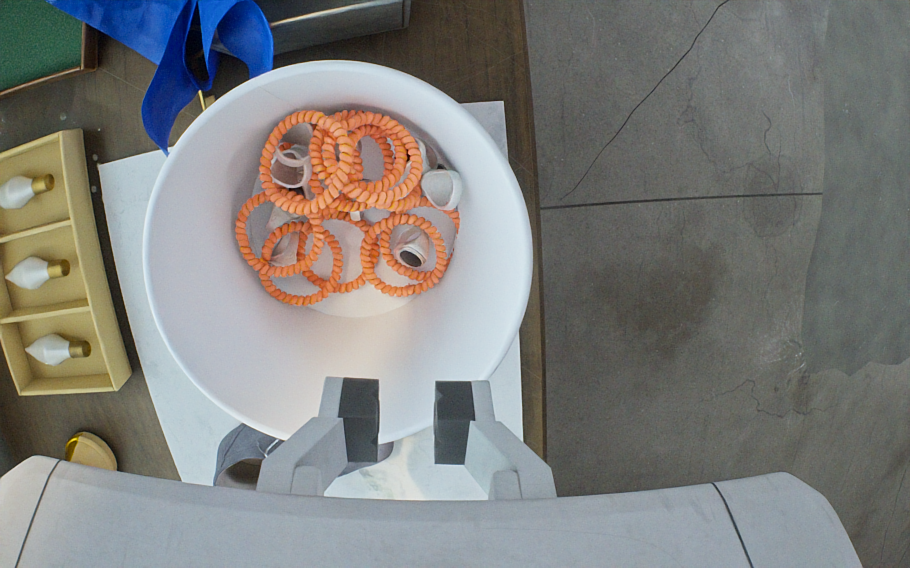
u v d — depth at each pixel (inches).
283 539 3.64
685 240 51.80
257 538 3.61
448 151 12.13
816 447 63.61
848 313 57.04
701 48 45.73
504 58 13.62
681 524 3.92
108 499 3.62
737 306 54.78
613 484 60.53
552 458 58.31
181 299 10.05
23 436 15.74
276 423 10.34
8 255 13.50
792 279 54.53
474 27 13.28
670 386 56.97
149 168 13.42
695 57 45.99
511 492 4.56
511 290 10.16
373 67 8.27
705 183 50.11
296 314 14.12
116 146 13.19
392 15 11.07
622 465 59.74
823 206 52.07
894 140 50.23
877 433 65.22
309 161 11.82
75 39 11.79
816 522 3.76
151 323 14.83
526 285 9.67
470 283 12.50
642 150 48.58
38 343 13.80
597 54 45.40
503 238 10.52
